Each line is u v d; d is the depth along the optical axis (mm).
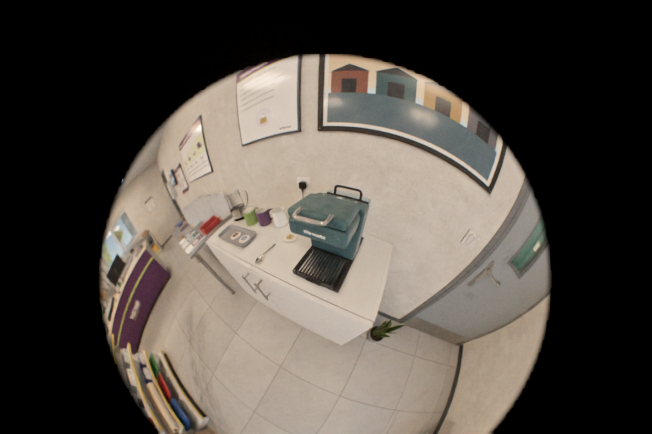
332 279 488
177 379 614
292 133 351
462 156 144
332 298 466
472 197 232
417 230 507
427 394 779
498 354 350
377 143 297
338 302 458
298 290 482
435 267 589
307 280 469
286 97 166
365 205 357
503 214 147
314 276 472
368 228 643
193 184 868
